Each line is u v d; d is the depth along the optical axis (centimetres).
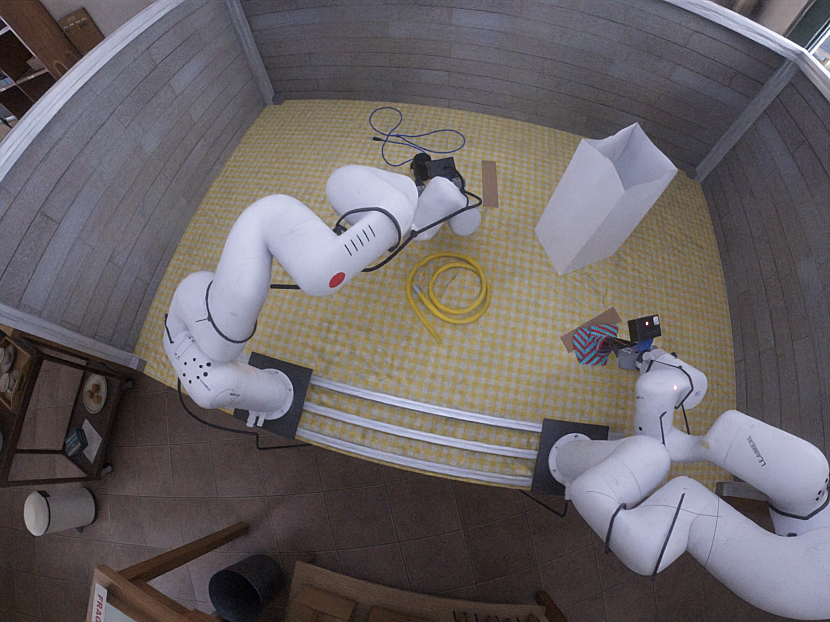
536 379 77.3
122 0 96.7
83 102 47.3
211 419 149.8
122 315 75.5
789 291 57.2
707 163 93.3
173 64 68.9
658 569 26.3
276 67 106.4
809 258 51.1
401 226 45.9
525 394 76.0
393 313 84.7
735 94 67.9
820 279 47.5
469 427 73.6
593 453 51.5
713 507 26.9
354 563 123.5
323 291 42.1
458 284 87.3
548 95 98.4
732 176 82.9
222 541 105.6
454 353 80.4
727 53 58.5
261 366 77.2
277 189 101.9
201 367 45.8
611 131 103.1
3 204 36.2
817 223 48.7
